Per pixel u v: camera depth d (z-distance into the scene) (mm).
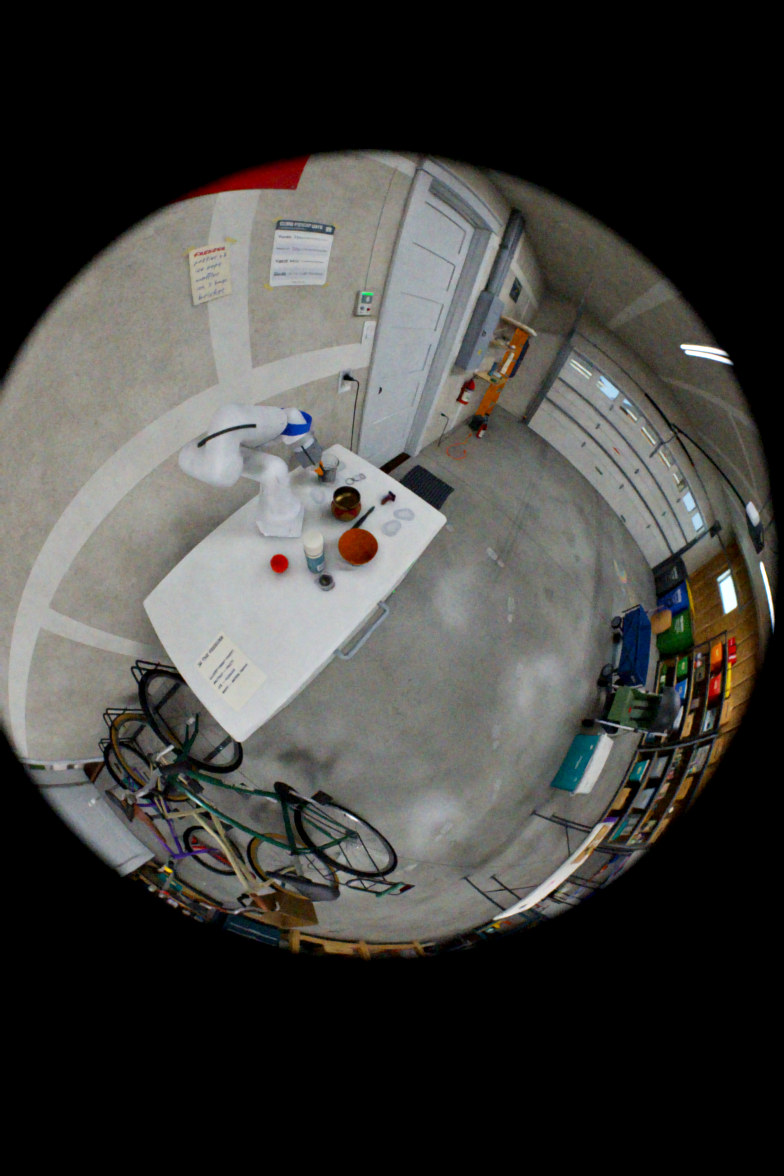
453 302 867
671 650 1336
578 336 1428
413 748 1156
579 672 1482
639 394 1213
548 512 2352
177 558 770
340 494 791
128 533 489
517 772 1039
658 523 2089
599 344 1220
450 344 1188
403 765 1090
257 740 1041
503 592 1757
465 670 1440
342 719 1207
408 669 1408
